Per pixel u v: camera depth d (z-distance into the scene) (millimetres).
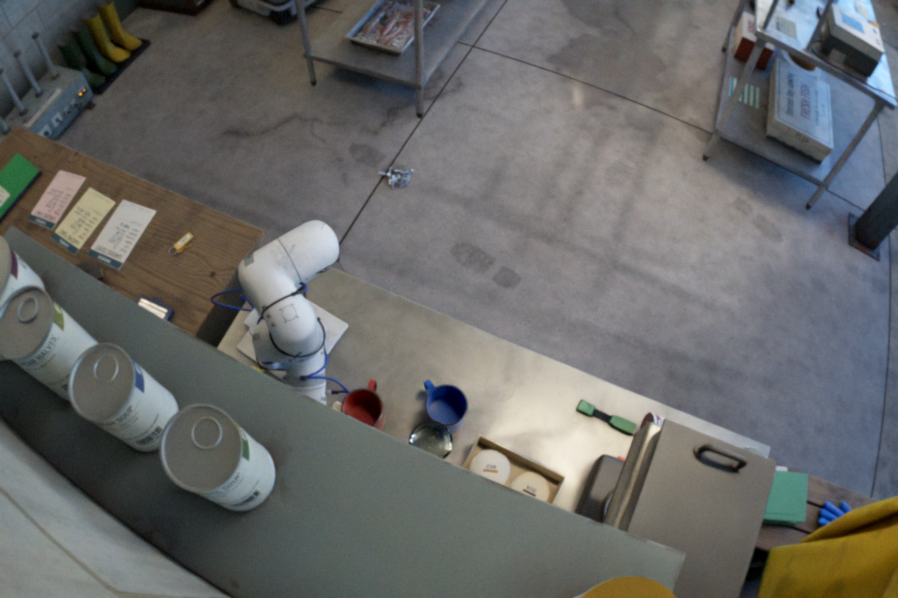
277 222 2564
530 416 1287
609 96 2986
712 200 2685
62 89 2705
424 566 465
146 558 394
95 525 384
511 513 488
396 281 2439
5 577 167
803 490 1478
